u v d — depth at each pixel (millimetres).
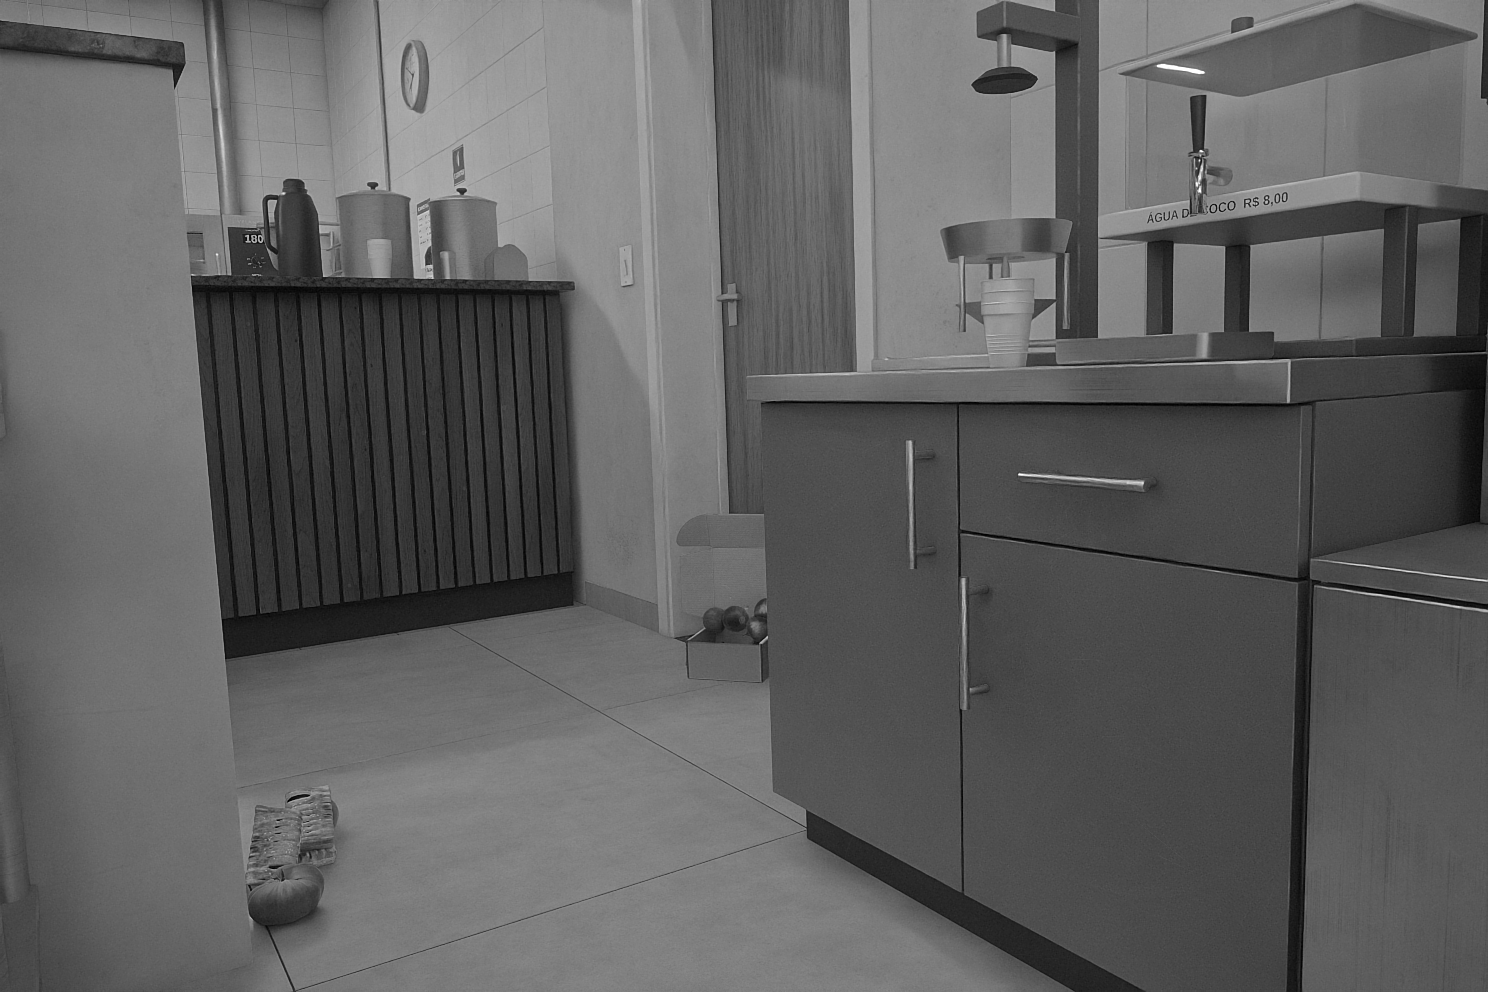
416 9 4850
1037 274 2005
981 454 1342
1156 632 1150
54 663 1363
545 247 3884
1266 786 1059
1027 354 1503
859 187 2390
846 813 1648
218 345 3149
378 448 3421
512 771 2239
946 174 2180
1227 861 1103
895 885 1675
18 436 1324
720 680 2850
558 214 3769
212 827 1479
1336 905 991
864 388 1482
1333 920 995
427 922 1621
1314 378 999
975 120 2101
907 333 2320
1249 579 1054
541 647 3272
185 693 1448
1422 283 1451
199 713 1459
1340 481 1037
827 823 1813
